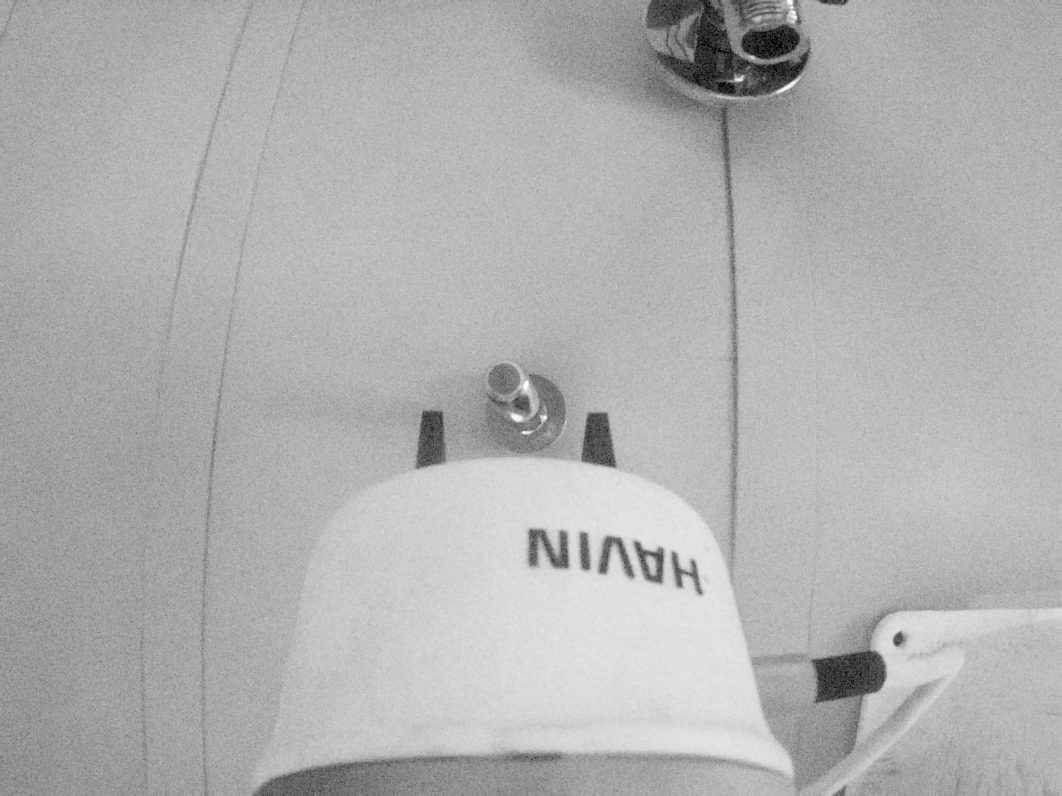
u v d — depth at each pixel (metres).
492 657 0.080
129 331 0.211
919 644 0.163
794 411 0.185
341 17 0.228
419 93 0.217
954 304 0.187
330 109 0.219
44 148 0.234
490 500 0.100
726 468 0.185
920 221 0.193
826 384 0.187
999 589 0.169
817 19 0.211
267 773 0.069
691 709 0.078
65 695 0.189
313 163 0.216
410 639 0.084
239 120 0.222
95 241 0.220
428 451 0.129
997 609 0.164
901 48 0.206
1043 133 0.195
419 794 0.057
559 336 0.196
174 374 0.205
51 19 0.252
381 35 0.224
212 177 0.218
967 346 0.184
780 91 0.187
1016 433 0.177
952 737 0.130
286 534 0.193
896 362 0.186
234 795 0.178
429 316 0.201
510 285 0.201
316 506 0.193
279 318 0.206
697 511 0.184
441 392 0.196
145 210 0.220
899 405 0.183
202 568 0.192
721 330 0.192
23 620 0.195
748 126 0.203
